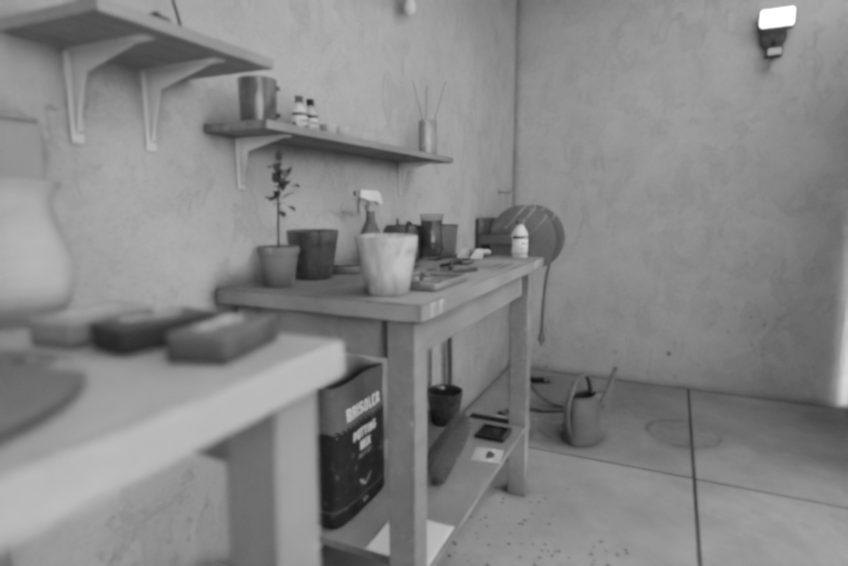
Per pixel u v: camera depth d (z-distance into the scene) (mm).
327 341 519
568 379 3208
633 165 3027
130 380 405
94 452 300
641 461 2186
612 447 2311
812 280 2746
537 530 1724
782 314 2818
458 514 1355
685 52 2855
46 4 855
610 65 3013
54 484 281
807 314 2772
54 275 586
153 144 1034
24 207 572
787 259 2779
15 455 285
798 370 2819
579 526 1746
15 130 778
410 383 1042
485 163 2822
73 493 290
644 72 2947
